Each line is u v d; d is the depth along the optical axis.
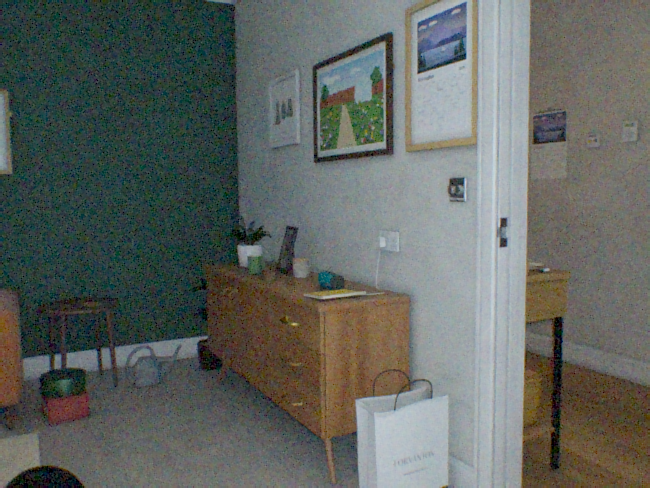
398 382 2.367
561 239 3.859
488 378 1.981
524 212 1.982
